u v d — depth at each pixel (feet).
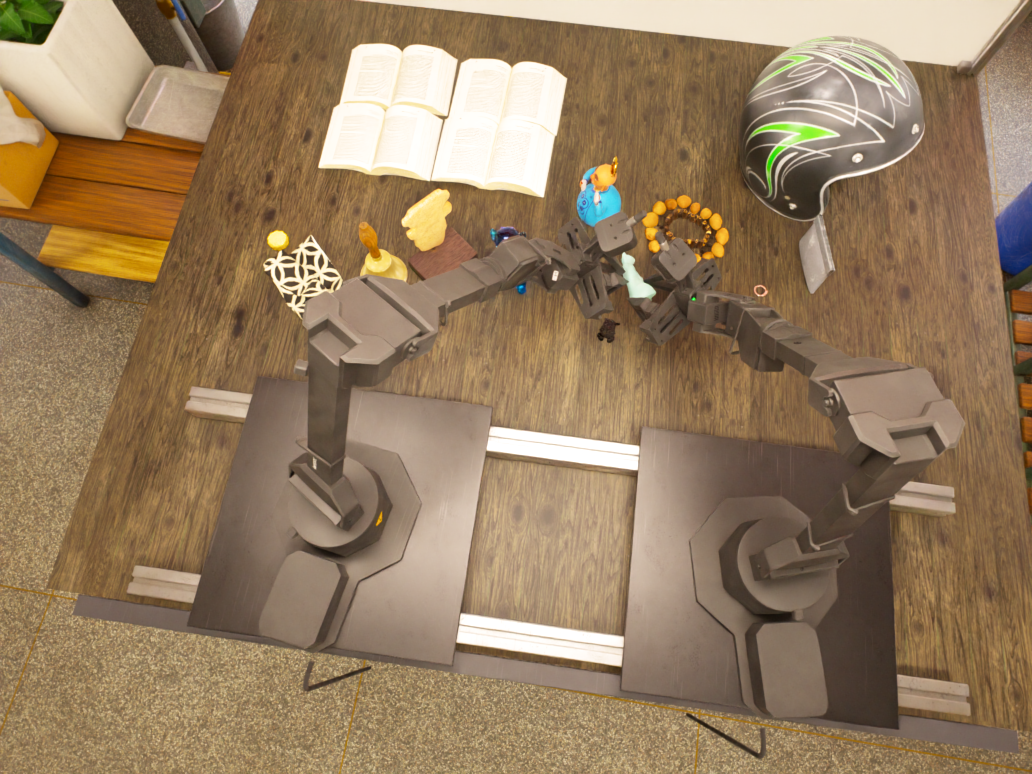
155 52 6.233
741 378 3.558
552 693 5.759
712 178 3.984
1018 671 3.079
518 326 3.653
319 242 3.822
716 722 5.689
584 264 2.982
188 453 3.405
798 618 2.758
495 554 3.246
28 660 5.818
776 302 3.711
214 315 3.665
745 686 2.887
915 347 3.624
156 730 5.642
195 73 5.377
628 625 2.997
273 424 3.301
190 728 5.649
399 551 3.071
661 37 4.352
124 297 7.007
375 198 3.924
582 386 3.538
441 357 3.589
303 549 3.071
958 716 3.015
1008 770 5.573
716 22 4.234
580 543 3.266
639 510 3.169
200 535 3.268
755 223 3.881
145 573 3.078
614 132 4.093
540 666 3.087
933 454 1.844
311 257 3.731
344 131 4.002
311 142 4.056
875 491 2.009
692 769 5.568
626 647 2.966
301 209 3.896
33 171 5.052
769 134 3.439
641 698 3.044
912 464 1.859
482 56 4.289
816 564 2.642
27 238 7.241
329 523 2.875
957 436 1.805
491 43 4.326
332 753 5.594
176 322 3.650
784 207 3.787
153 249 6.379
